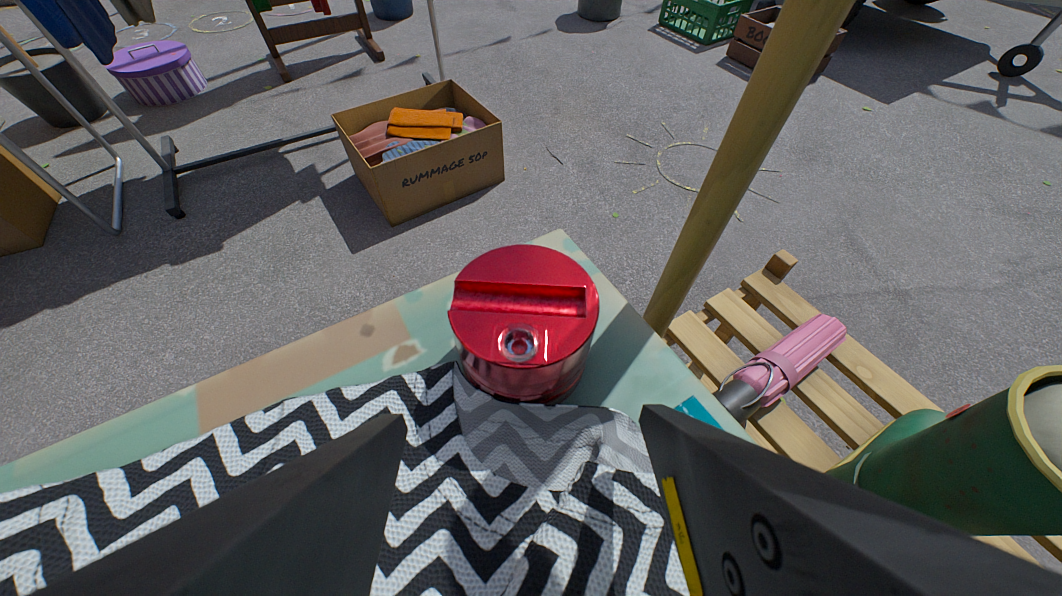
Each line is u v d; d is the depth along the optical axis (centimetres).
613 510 14.5
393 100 139.7
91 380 98.8
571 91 190.5
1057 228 136.1
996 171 155.4
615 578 13.5
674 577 14.2
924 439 31.1
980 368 103.5
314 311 112.0
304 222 133.8
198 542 5.5
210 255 124.4
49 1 90.4
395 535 15.1
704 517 9.0
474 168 136.2
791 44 14.5
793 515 6.0
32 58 161.2
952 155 161.7
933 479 29.2
